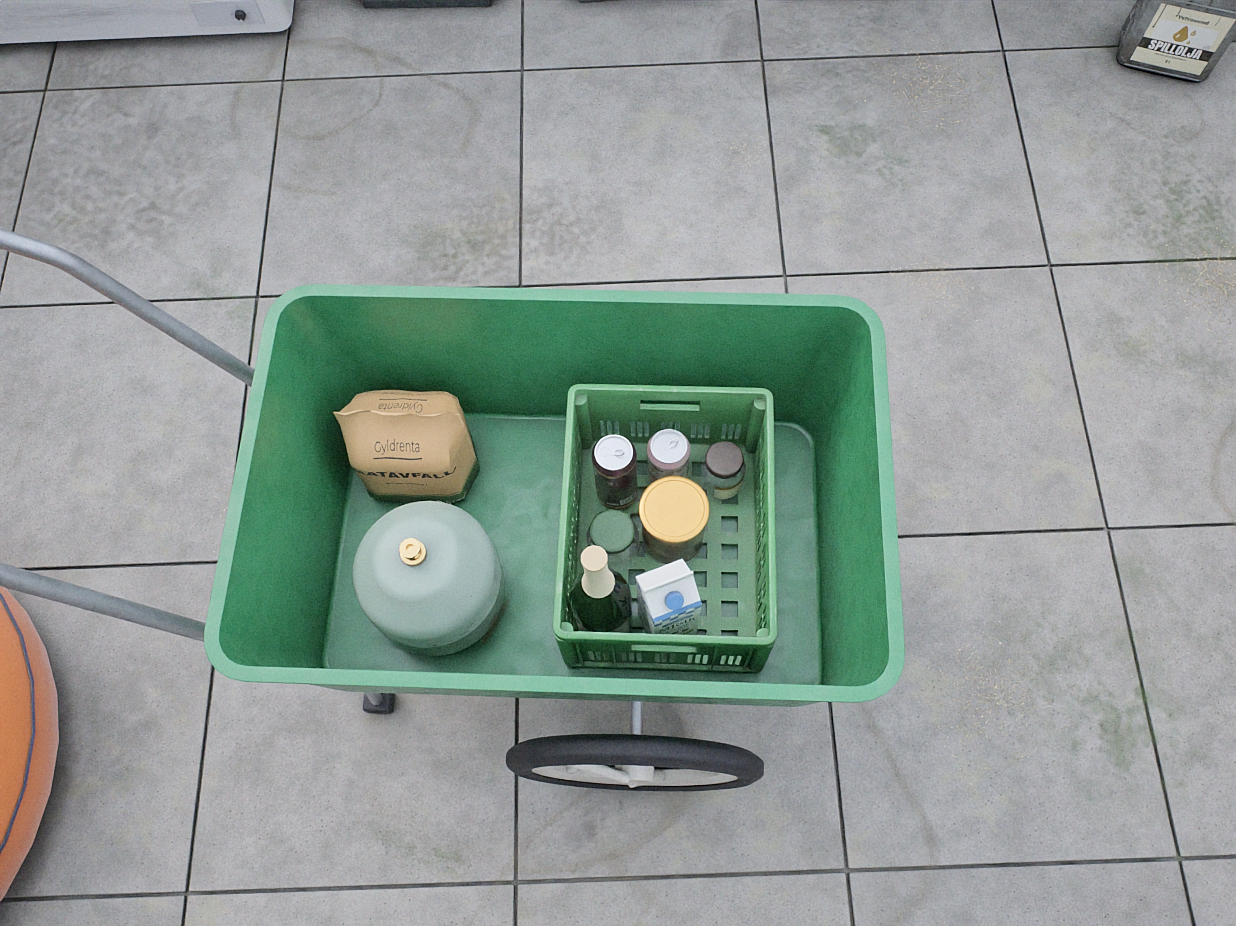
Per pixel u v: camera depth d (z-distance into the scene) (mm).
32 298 2245
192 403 2140
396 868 1794
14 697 1717
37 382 2167
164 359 2181
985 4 2501
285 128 2404
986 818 1803
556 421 1767
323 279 2247
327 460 1654
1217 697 1872
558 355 1615
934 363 2138
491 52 2478
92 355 2188
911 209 2284
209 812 1835
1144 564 1968
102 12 2389
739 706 1884
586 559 1322
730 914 1753
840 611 1522
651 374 1651
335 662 1619
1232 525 2005
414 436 1568
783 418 1749
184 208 2326
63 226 2315
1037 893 1756
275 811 1834
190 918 1770
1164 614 1931
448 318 1544
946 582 1963
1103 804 1807
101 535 2035
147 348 2192
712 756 1498
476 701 1899
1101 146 2335
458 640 1512
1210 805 1803
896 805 1814
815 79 2426
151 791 1850
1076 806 1807
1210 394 2099
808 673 1597
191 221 2312
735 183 2319
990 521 2007
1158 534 1990
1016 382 2118
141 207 2329
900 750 1849
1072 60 2430
